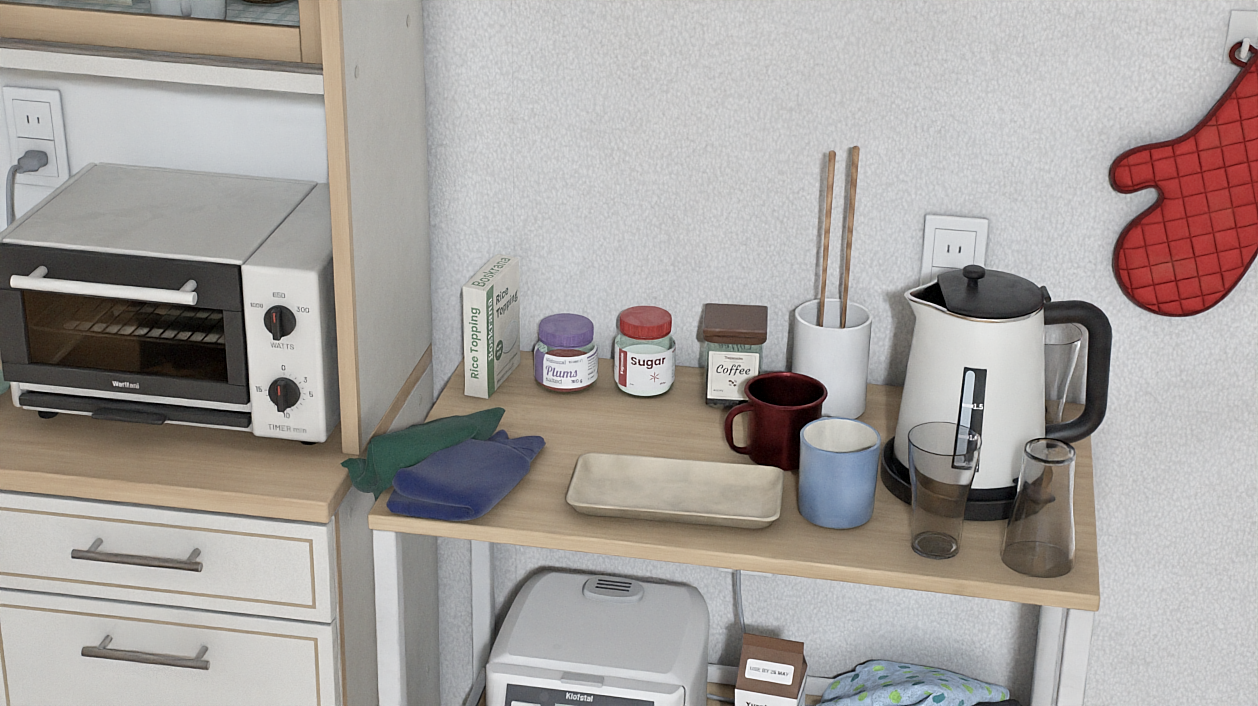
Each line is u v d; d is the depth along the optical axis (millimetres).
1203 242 2209
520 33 2286
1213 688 2467
